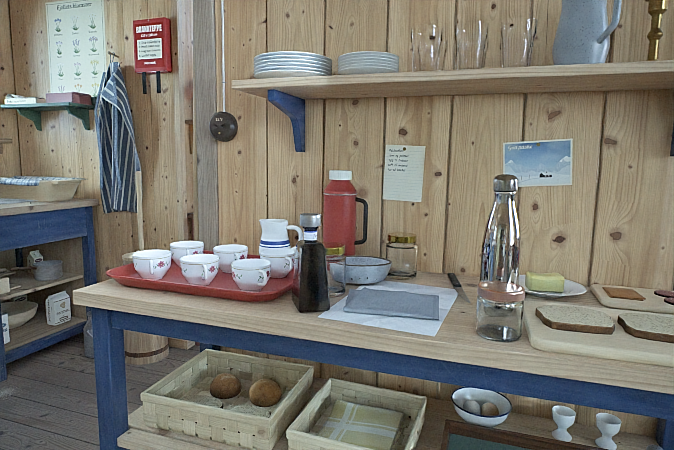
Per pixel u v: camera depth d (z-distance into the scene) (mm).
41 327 2514
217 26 1278
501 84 935
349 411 1058
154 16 2354
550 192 1056
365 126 1177
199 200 1366
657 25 895
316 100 1213
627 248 1019
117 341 999
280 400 1171
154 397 1030
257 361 1238
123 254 2616
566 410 1051
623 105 987
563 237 1059
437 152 1128
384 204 1187
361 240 1154
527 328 749
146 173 2493
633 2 958
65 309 2593
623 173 1003
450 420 1031
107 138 2528
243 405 1097
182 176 2417
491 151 1086
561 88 972
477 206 1112
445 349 714
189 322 911
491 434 997
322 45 1192
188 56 2417
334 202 1124
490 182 1096
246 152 1297
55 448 1659
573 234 1051
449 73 895
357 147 1191
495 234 816
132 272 1078
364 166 1191
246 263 999
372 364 795
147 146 2470
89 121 2577
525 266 1094
